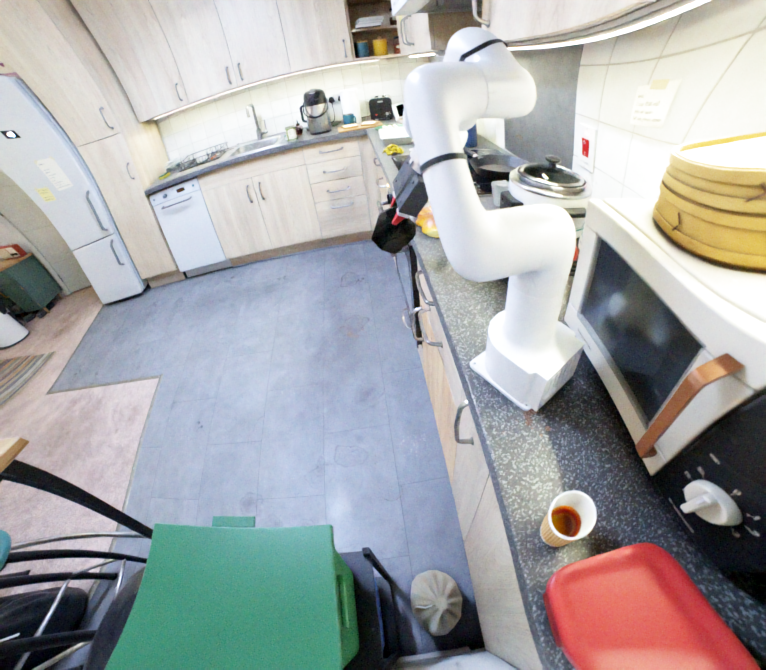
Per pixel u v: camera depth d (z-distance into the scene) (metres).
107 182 2.046
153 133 2.245
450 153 0.335
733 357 0.243
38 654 0.895
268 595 0.446
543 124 1.086
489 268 0.372
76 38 1.580
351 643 0.486
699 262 0.310
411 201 0.673
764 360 0.223
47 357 2.332
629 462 0.406
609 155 0.783
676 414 0.281
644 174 0.669
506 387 0.527
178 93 1.931
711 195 0.276
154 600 0.436
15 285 2.643
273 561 0.493
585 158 0.896
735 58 0.468
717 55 0.484
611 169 0.796
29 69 1.581
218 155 2.317
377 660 0.540
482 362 0.583
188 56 1.780
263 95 2.329
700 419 0.284
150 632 0.405
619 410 0.453
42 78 1.604
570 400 0.507
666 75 0.553
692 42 0.512
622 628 0.239
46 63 1.567
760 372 0.226
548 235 0.366
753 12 0.452
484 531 0.711
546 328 0.461
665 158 0.593
